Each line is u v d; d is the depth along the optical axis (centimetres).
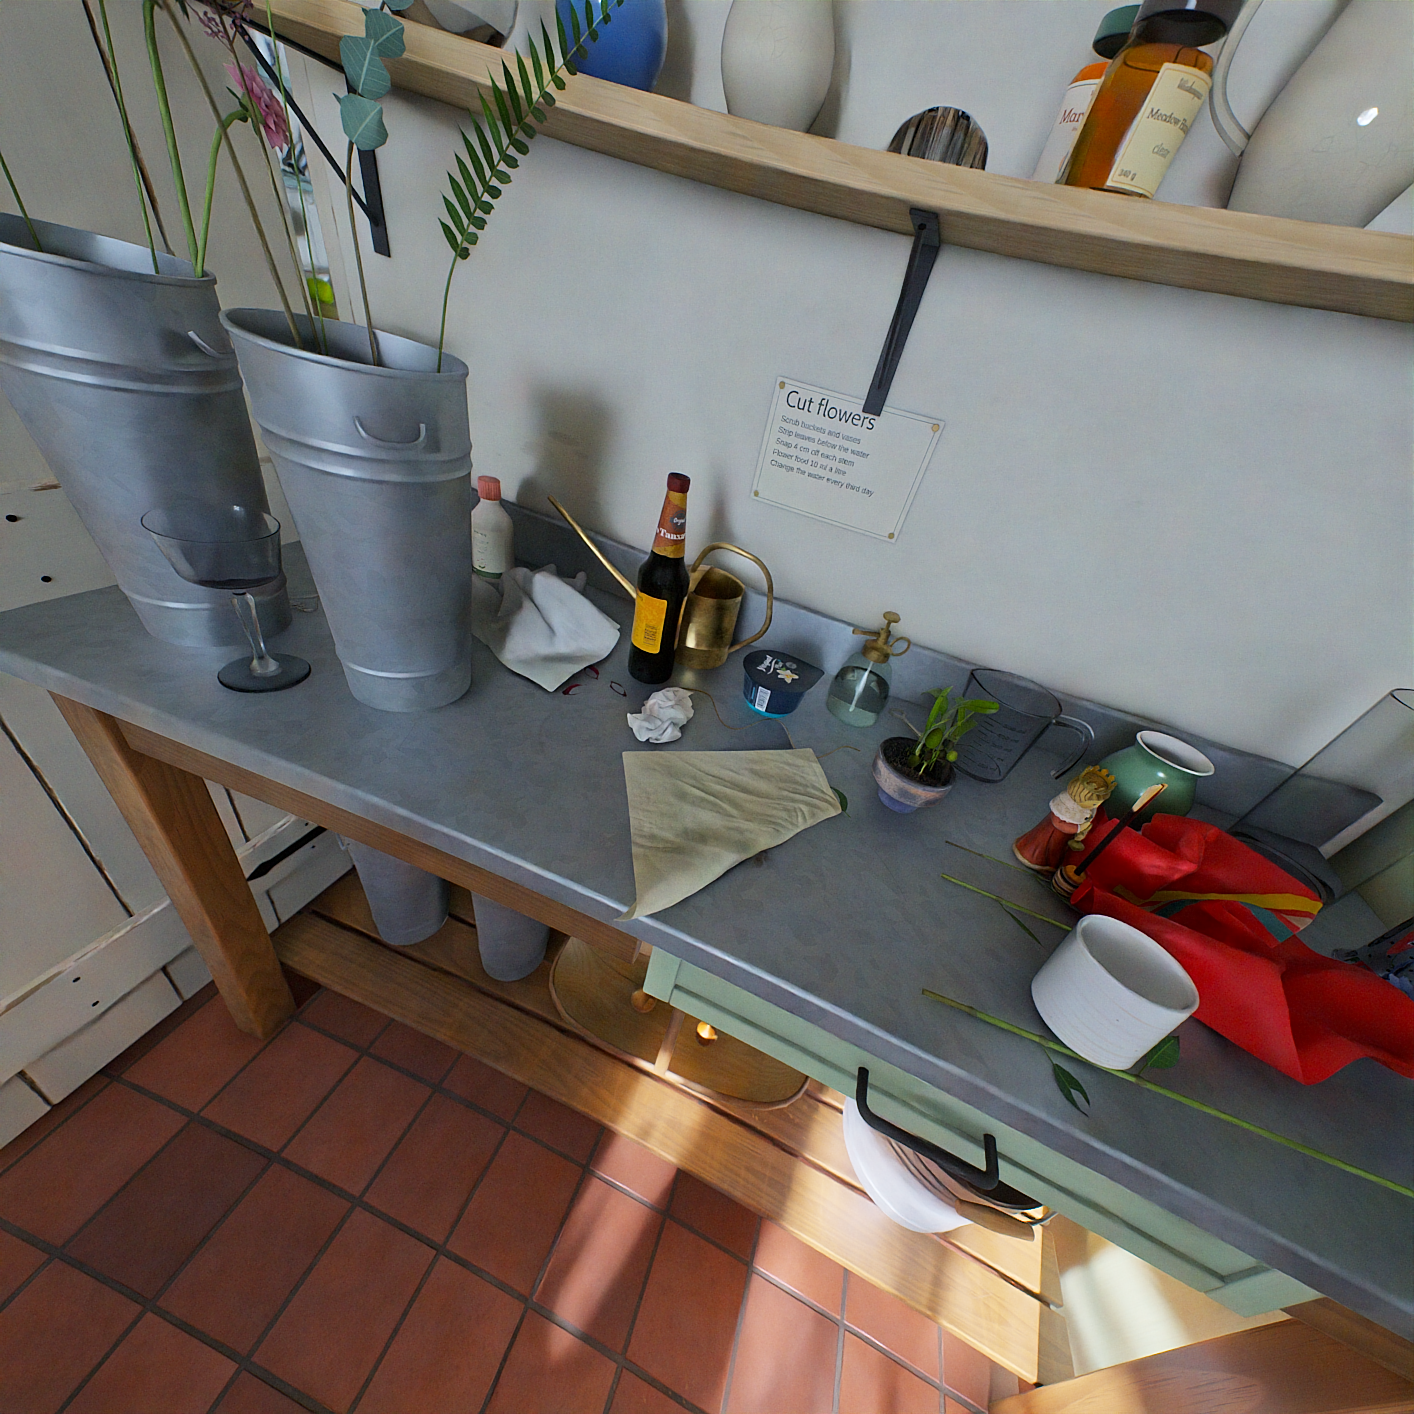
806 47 50.3
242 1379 83.9
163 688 59.6
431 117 74.3
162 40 68.4
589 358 81.4
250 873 112.3
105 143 66.7
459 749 60.8
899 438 73.5
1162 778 69.3
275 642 68.7
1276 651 73.1
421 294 85.1
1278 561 68.6
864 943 52.3
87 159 66.0
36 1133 98.6
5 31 59.5
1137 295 61.4
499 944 104.1
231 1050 110.1
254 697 61.0
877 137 61.8
